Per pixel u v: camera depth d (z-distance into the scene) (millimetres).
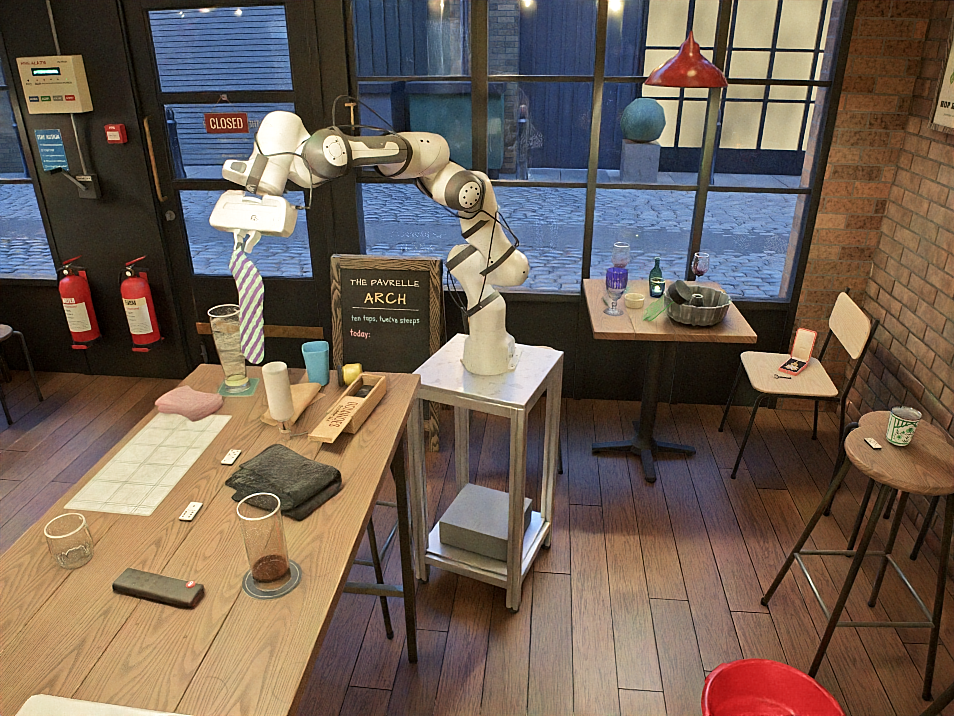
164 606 1018
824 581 2401
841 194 3007
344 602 2341
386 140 1502
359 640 2191
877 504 1754
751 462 3087
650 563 2504
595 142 3040
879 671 2044
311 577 1076
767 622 2236
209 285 3611
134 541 1151
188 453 1397
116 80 3160
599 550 2571
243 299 1439
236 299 3630
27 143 3339
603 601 2337
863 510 2411
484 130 3072
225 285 3601
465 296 3441
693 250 3204
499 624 2249
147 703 864
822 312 3259
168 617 998
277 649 947
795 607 2293
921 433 1887
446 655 2136
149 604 1021
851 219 3050
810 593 2350
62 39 3100
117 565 1097
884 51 2733
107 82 3168
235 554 1124
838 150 2927
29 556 1114
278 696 877
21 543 1143
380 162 1491
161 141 3291
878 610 2269
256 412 1551
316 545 1145
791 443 3226
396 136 1539
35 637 959
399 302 3038
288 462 1312
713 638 2182
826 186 3000
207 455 1392
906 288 2808
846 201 3018
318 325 3643
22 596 1031
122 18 3028
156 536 1163
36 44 3122
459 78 3013
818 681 2020
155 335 3626
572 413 3502
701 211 3120
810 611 2275
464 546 2354
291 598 1035
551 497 2461
